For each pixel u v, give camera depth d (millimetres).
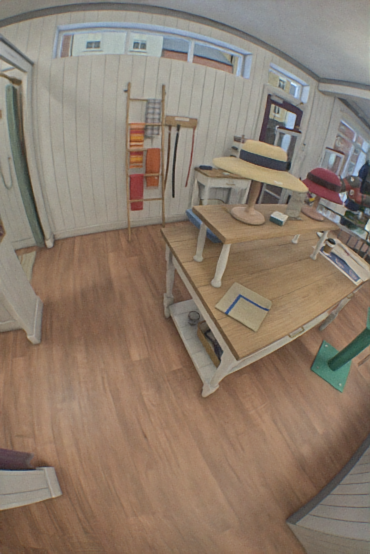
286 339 1290
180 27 1103
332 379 1185
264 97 1971
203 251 976
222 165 577
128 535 356
